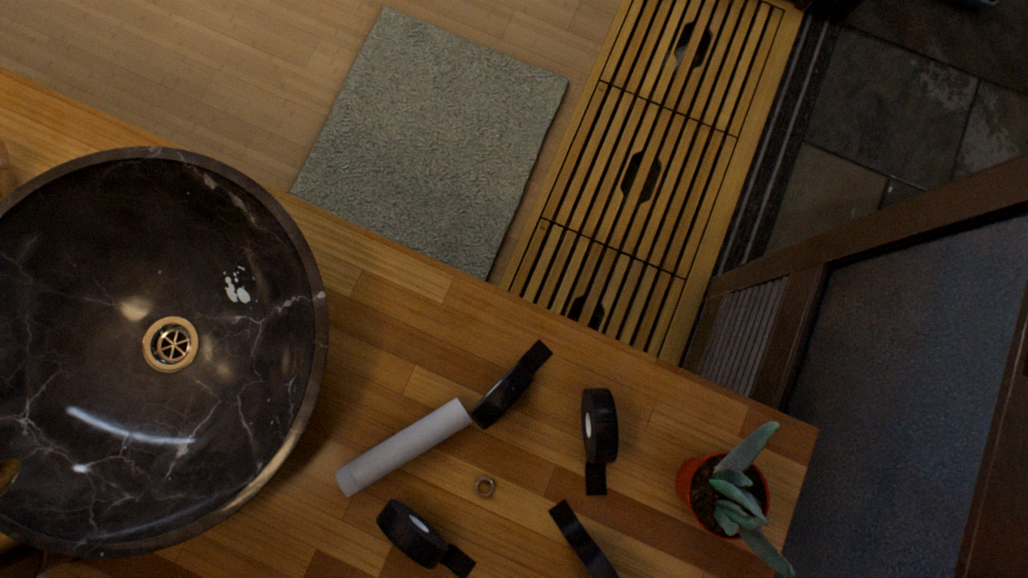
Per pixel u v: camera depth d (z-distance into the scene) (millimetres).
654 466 814
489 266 1616
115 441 755
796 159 1712
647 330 1608
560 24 1778
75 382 774
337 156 1674
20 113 893
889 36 1796
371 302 849
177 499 700
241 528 787
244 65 1731
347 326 842
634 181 1689
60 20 1747
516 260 1637
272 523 790
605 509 802
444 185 1665
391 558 784
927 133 1737
